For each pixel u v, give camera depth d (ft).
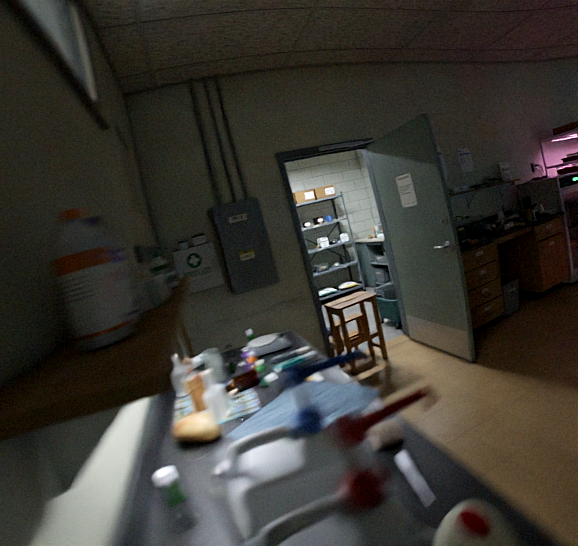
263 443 1.462
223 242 8.979
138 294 2.443
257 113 9.435
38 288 1.718
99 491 1.639
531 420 5.397
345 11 7.065
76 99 3.426
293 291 9.930
